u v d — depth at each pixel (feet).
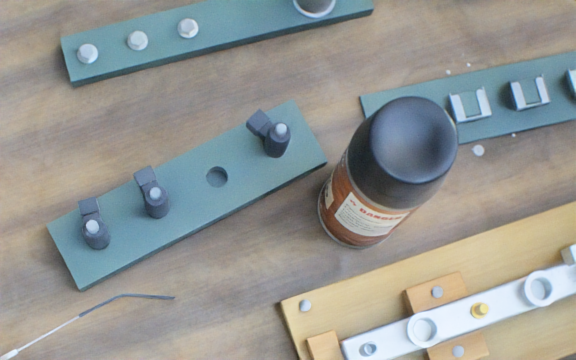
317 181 2.436
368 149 1.814
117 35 2.417
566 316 2.368
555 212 2.387
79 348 2.409
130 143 2.446
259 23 2.417
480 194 2.431
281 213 2.430
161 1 2.473
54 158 2.444
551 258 2.379
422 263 2.380
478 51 2.459
